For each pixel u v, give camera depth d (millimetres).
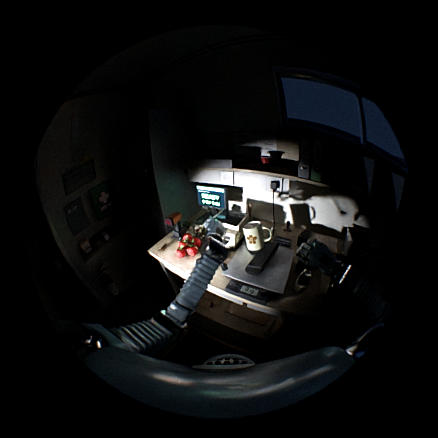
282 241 863
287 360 68
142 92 974
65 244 725
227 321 1088
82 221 882
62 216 676
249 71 555
